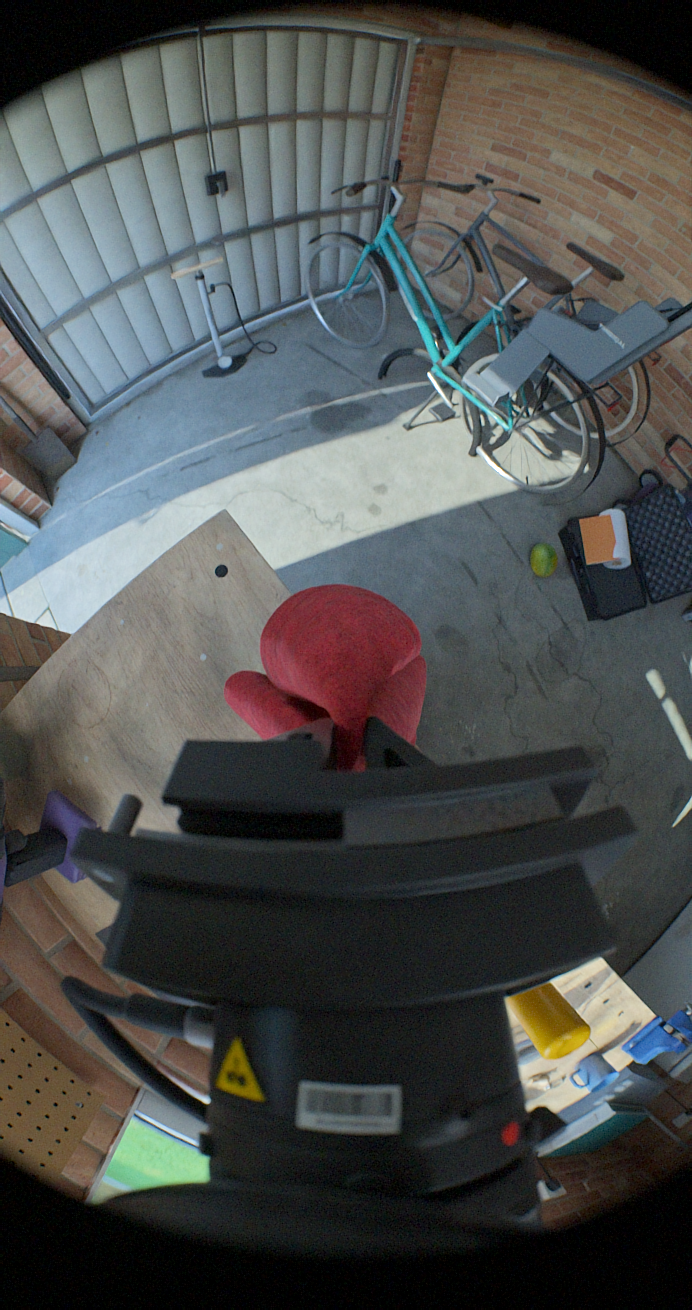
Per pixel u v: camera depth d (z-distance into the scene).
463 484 1.486
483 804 0.060
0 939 0.200
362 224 1.236
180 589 0.446
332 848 0.059
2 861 0.177
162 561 0.451
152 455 1.423
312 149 0.621
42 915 0.298
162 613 0.439
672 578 1.199
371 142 0.642
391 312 1.695
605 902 1.203
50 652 0.811
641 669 1.405
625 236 0.618
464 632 1.373
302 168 0.728
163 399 1.484
